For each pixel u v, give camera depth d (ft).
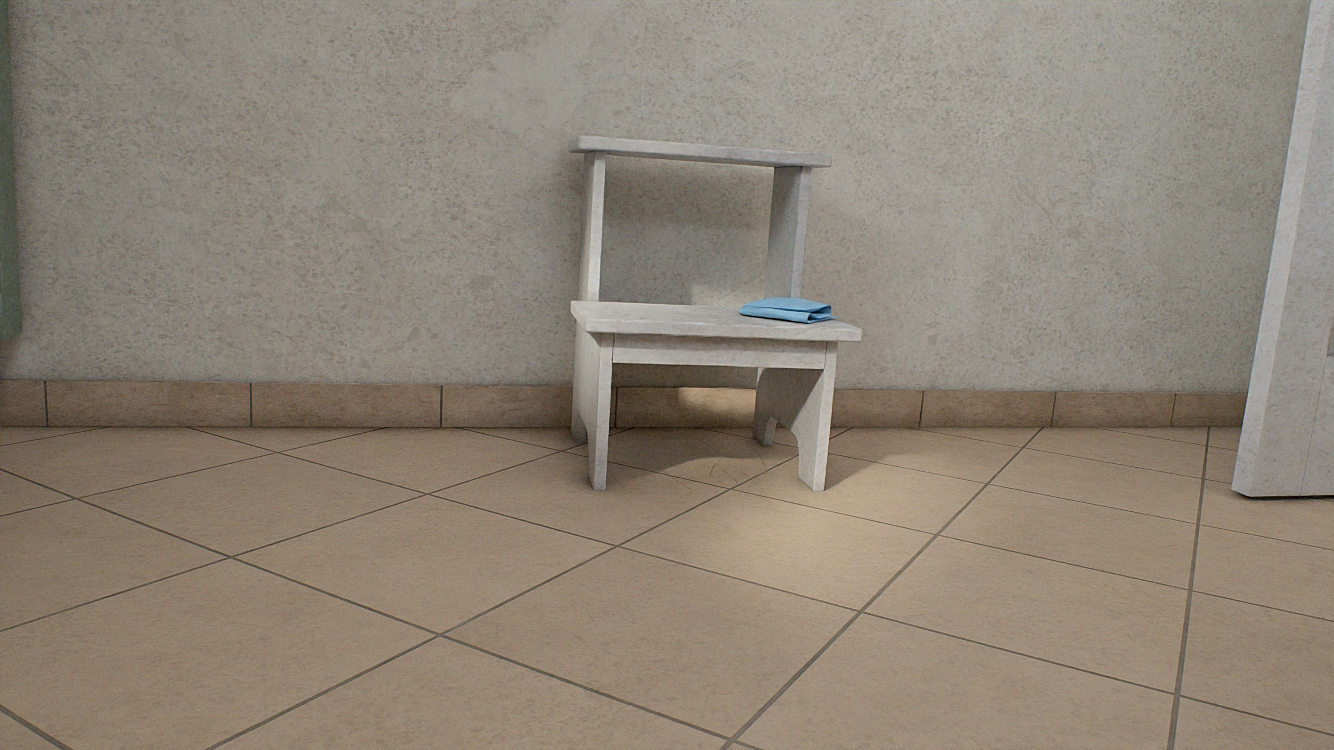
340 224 5.247
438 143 5.297
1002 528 4.416
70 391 5.023
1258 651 3.259
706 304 5.876
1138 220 6.561
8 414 4.965
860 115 5.896
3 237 4.627
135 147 4.912
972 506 4.723
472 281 5.489
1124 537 4.392
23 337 4.944
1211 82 6.504
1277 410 5.033
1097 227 6.486
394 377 5.478
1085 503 4.891
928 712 2.740
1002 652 3.149
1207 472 5.678
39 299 4.930
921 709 2.755
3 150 4.599
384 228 5.310
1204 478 5.535
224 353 5.217
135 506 3.949
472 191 5.393
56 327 4.976
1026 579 3.805
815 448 4.791
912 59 5.913
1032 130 6.219
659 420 5.907
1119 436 6.504
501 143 5.383
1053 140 6.273
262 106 5.031
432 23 5.168
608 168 5.564
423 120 5.253
